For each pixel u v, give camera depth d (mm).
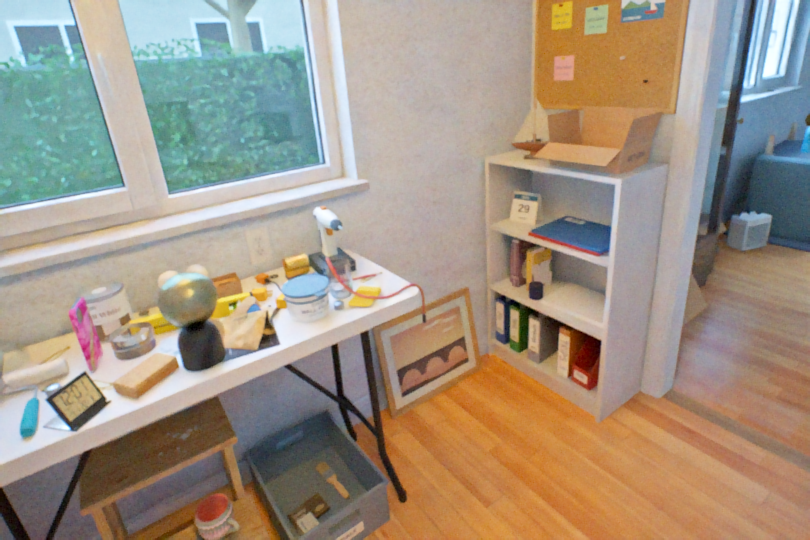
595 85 1741
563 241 1711
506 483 1560
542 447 1691
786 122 3895
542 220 1996
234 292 1318
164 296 932
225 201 1459
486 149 1934
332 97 1581
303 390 1695
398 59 1586
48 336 1191
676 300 1734
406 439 1775
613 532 1376
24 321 1153
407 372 1905
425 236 1856
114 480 1142
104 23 1157
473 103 1830
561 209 1994
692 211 1624
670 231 1653
